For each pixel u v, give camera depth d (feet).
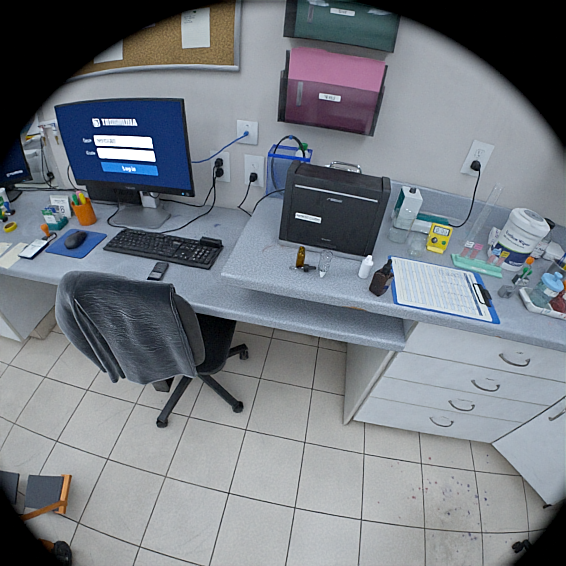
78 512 3.558
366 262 2.590
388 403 3.936
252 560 3.475
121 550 3.347
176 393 4.580
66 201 3.762
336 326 2.946
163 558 3.367
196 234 3.806
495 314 2.548
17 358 5.011
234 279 2.602
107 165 3.353
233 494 4.005
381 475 4.335
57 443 4.135
